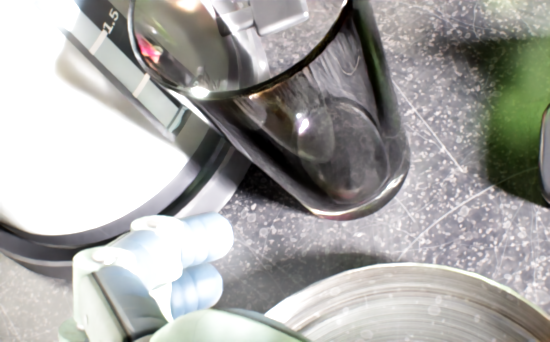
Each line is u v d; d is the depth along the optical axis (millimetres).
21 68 390
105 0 406
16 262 518
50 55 394
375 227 463
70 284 507
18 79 393
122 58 420
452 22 498
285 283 466
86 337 209
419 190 464
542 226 437
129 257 206
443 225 452
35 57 391
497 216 446
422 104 483
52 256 493
